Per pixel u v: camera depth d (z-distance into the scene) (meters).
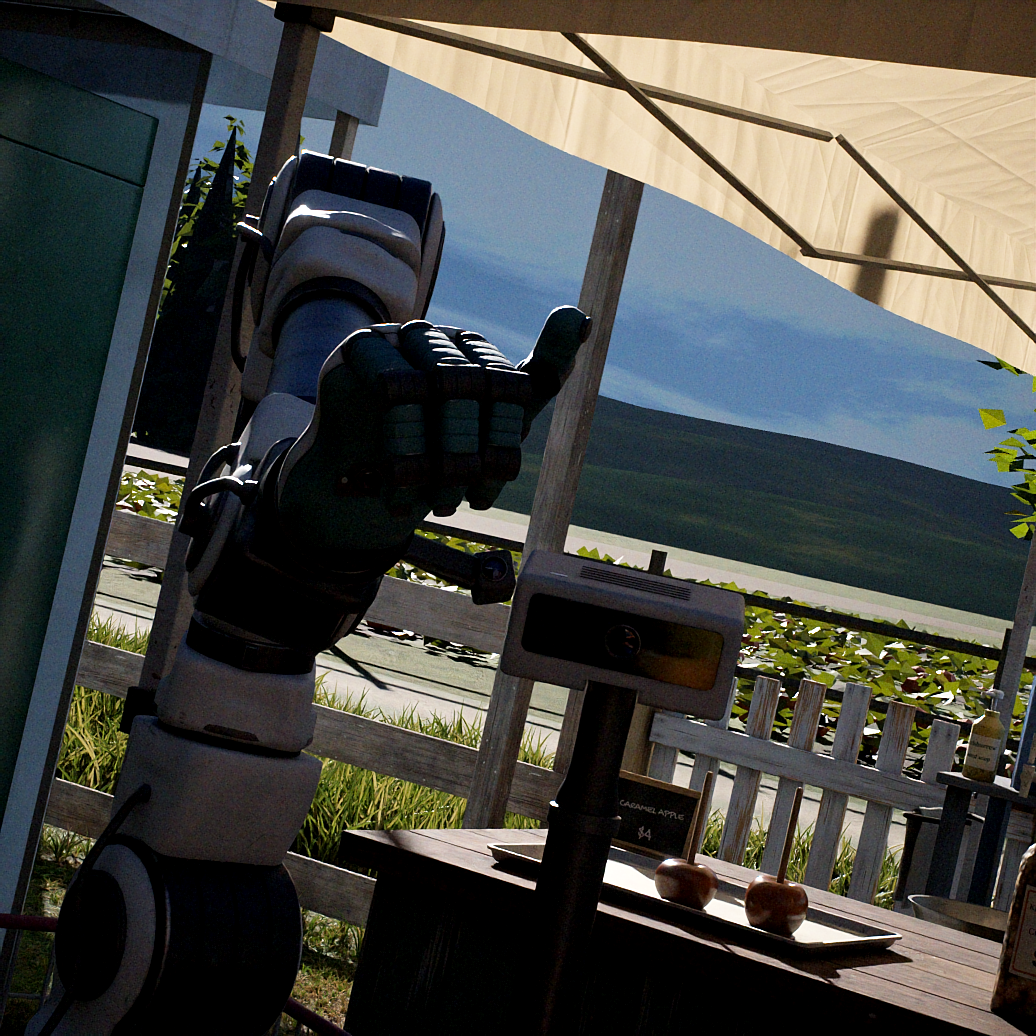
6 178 4.932
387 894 2.935
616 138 3.579
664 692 1.591
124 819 1.451
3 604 5.153
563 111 3.462
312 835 8.274
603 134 3.554
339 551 0.995
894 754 6.260
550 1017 1.654
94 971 1.428
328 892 7.029
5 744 5.240
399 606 7.017
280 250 1.301
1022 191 4.709
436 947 2.893
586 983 2.789
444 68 3.170
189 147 5.299
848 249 4.352
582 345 6.504
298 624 1.070
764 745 6.407
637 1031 2.751
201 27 4.576
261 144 2.857
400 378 0.883
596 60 3.406
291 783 1.458
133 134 5.221
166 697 1.441
